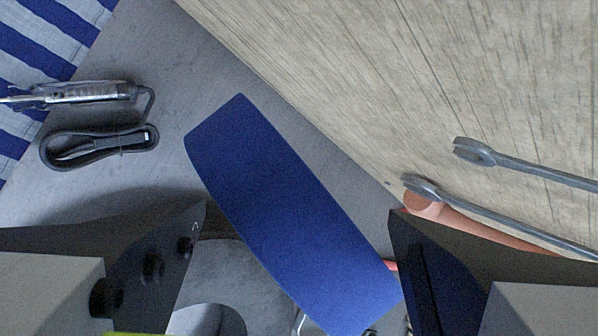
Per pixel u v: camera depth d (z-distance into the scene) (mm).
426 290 82
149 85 399
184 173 459
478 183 439
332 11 254
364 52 284
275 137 101
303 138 581
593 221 367
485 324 58
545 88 215
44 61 331
